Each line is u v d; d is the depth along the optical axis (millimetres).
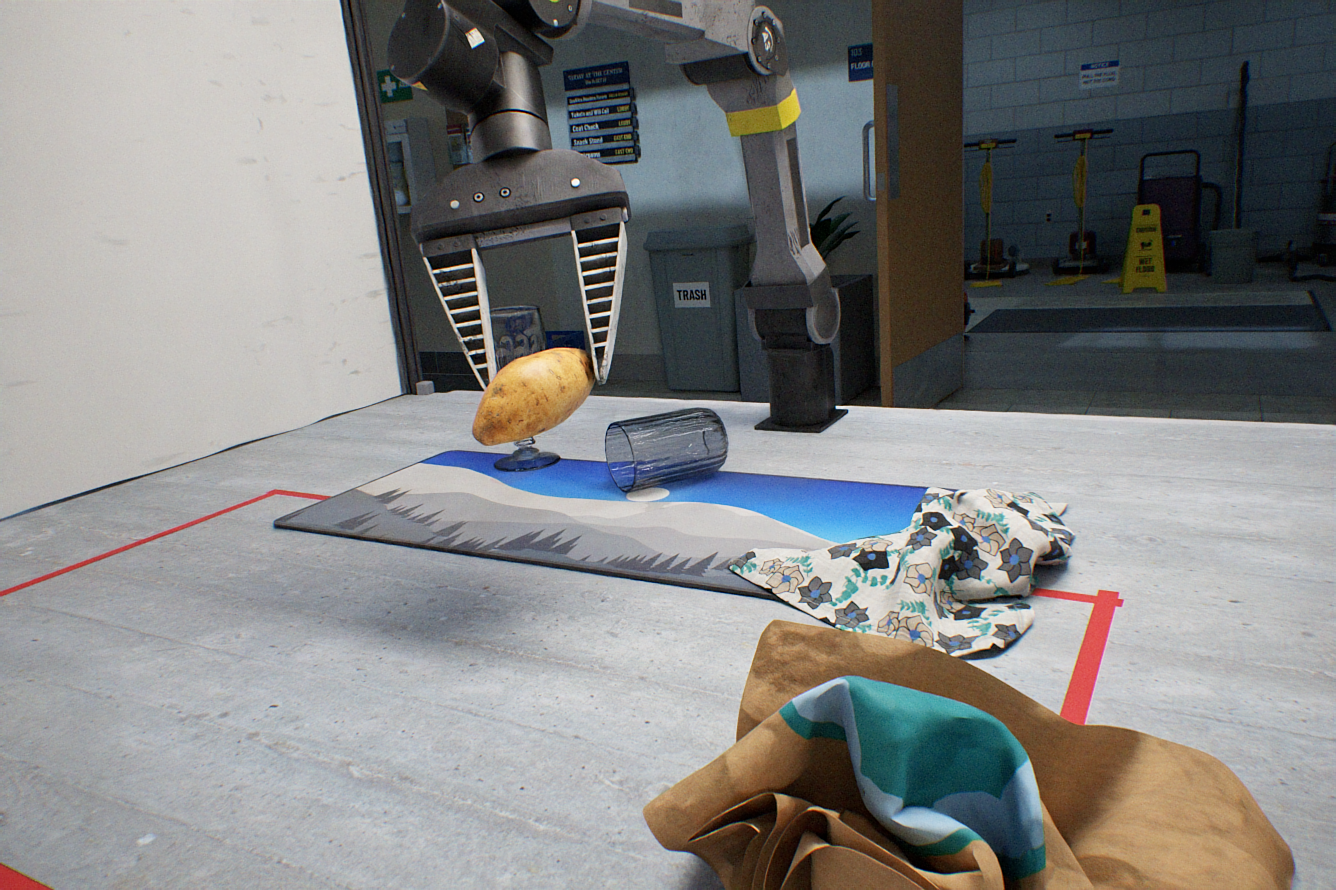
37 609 750
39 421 1029
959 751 334
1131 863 365
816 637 434
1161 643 557
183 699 589
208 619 703
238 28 1195
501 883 409
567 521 832
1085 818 400
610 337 633
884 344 3826
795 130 990
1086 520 747
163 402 1136
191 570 804
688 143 4979
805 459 964
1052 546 631
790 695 427
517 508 877
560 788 469
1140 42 8121
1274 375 4367
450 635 643
